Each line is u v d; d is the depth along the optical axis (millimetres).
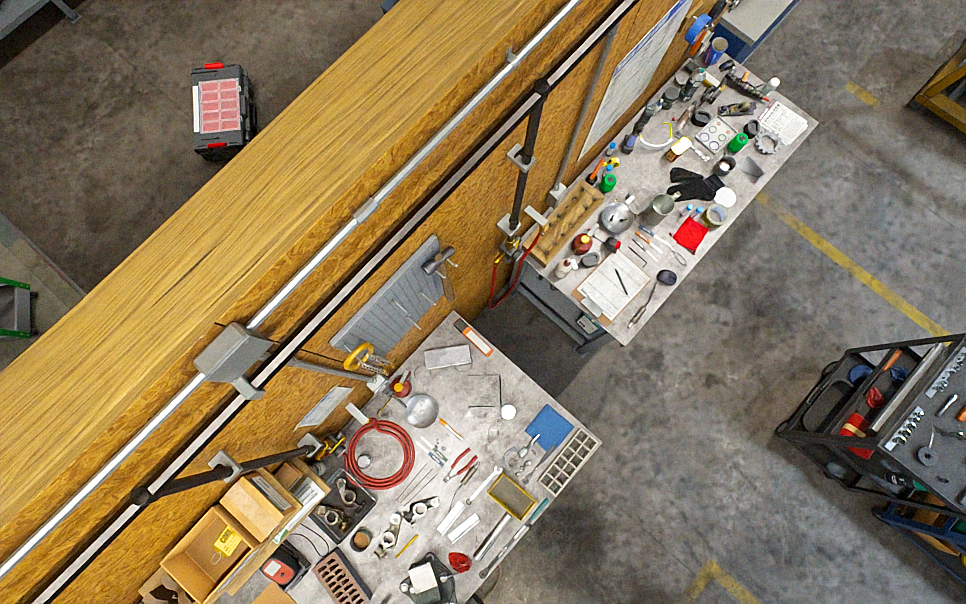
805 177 3379
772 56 3530
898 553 2982
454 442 2222
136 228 3335
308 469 1818
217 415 882
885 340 3194
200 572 1463
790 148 2450
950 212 3333
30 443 686
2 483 678
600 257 2361
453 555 2137
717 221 2389
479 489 2182
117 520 853
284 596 2113
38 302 3253
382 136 760
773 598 2941
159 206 3360
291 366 1093
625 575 2964
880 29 3558
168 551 1442
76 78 3518
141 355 706
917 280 3257
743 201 2405
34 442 686
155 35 3573
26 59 3540
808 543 2991
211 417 884
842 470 2901
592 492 3044
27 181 3391
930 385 2316
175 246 732
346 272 1018
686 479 3055
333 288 1023
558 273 2289
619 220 2377
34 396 697
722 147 2443
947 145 3412
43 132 3452
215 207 742
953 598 2943
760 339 3197
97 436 719
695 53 2310
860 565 2971
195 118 3288
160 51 3554
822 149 3412
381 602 2112
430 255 1337
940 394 2309
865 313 3222
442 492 2186
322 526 2144
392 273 1256
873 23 3566
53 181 3391
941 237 3304
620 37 1360
